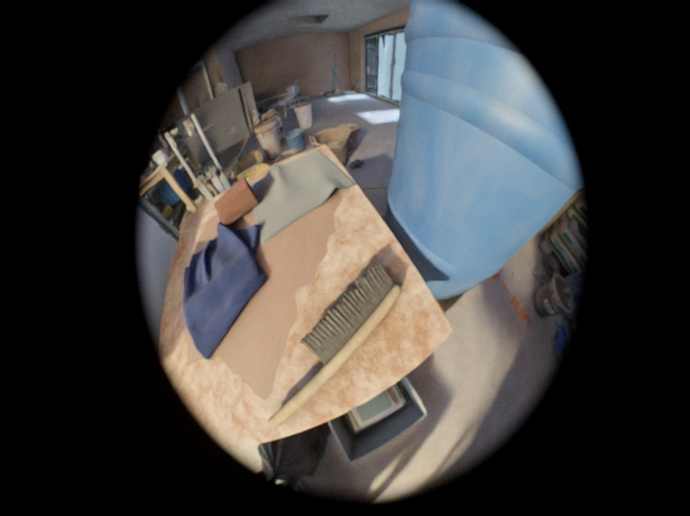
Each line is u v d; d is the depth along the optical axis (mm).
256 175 464
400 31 2254
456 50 100
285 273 271
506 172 139
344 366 193
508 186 147
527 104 79
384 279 234
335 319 202
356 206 363
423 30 114
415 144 244
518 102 85
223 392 142
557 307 572
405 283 264
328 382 179
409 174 293
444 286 389
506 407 471
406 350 204
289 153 1511
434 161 220
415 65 166
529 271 974
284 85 4159
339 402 163
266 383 167
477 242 239
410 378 678
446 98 144
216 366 162
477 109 121
